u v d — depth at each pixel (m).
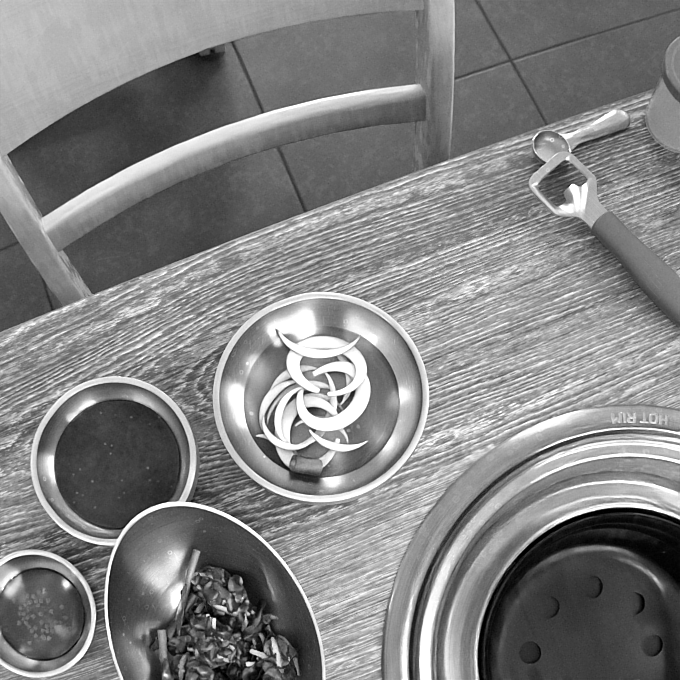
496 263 0.710
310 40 1.594
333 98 0.935
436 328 0.697
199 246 1.491
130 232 1.500
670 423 0.671
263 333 0.683
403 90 0.937
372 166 1.525
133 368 0.692
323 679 0.587
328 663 0.632
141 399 0.672
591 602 0.760
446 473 0.668
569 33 1.595
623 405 0.677
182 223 1.502
